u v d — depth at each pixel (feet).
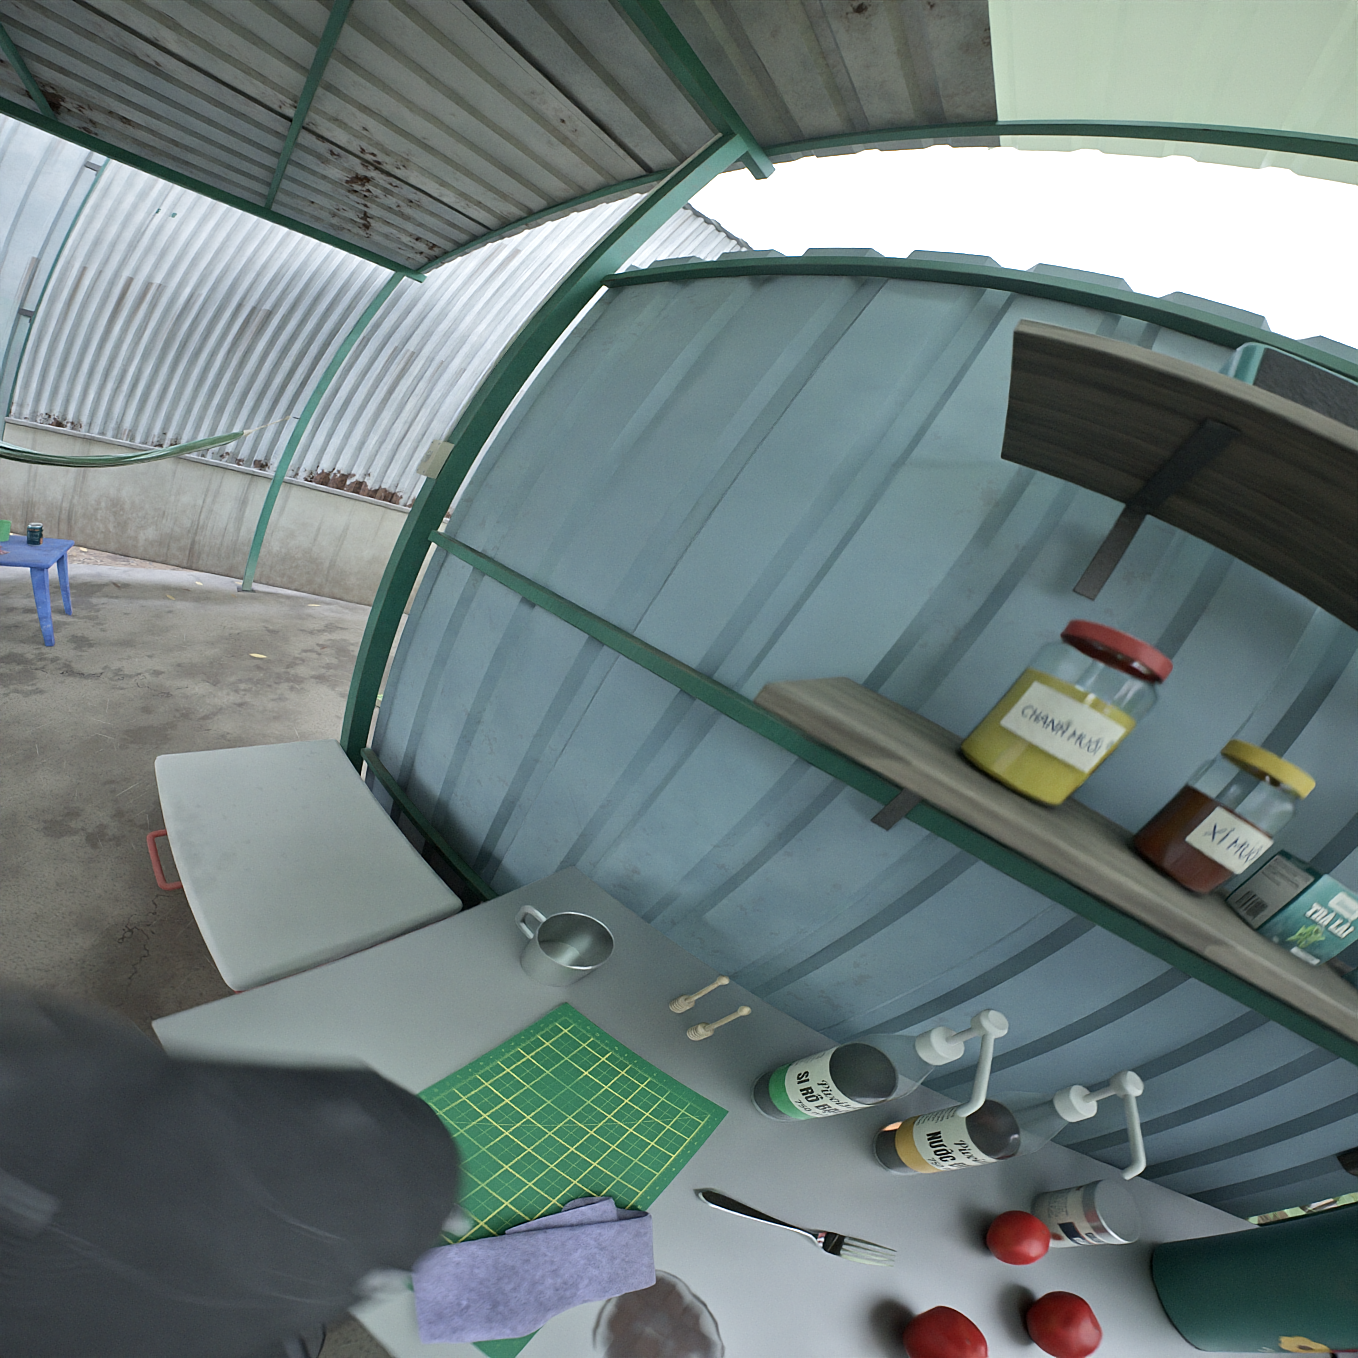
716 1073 1.031
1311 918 0.445
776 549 1.731
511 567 2.516
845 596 1.612
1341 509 0.406
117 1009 1.018
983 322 1.235
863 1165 0.693
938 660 1.526
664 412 2.043
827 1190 0.588
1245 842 0.556
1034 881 1.204
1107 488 0.995
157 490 5.262
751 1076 1.046
